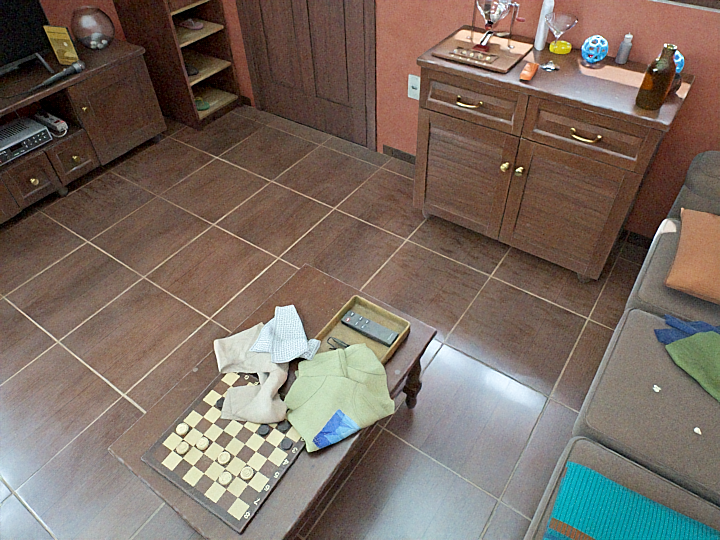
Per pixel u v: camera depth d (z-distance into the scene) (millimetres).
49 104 2654
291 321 1495
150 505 1556
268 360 1390
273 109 3206
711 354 1358
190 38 2822
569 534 1049
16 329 2057
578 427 1297
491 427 1708
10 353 1973
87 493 1585
